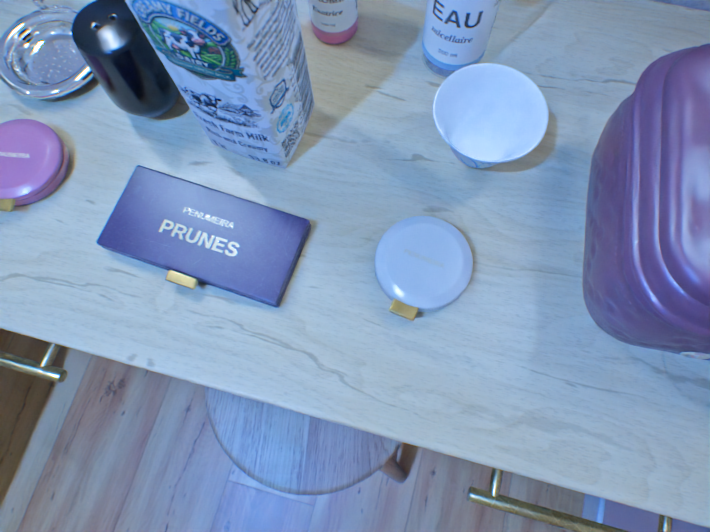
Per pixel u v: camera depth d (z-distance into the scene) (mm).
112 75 366
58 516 1032
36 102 438
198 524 1026
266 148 384
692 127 290
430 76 443
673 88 300
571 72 443
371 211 405
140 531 1023
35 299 386
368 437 649
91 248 398
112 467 1059
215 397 664
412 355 371
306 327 378
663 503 340
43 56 451
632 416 357
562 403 360
